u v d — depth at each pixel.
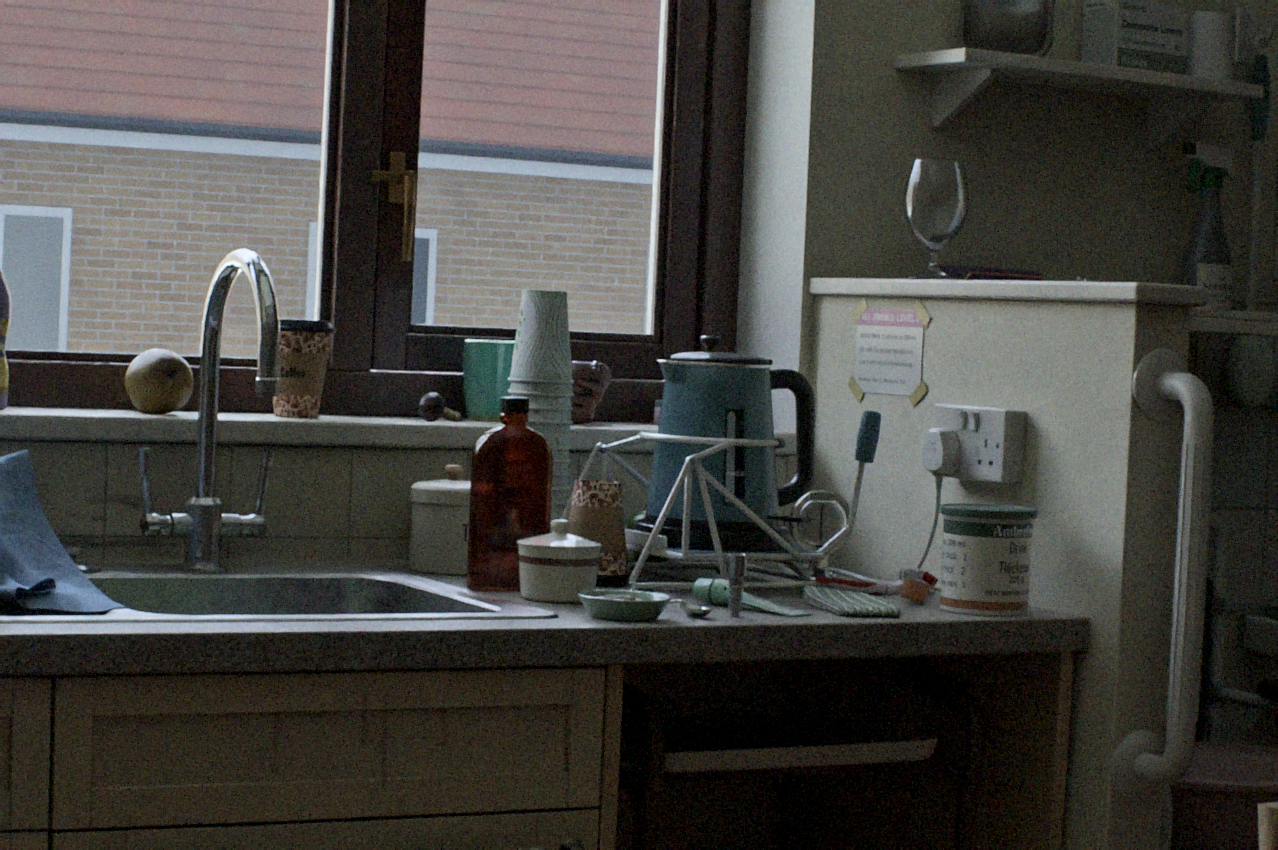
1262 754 3.392
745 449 2.991
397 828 2.496
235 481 3.018
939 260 3.481
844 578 3.207
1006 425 2.965
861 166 3.415
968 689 2.919
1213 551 3.632
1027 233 3.549
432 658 2.488
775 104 3.449
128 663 2.344
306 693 2.445
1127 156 3.626
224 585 2.878
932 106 3.462
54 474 2.914
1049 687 2.884
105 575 2.815
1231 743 3.777
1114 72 3.407
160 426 2.959
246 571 2.927
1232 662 3.768
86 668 2.325
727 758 2.767
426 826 2.511
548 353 3.101
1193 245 3.588
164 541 2.980
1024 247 3.548
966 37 3.436
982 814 2.988
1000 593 2.837
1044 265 3.565
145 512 2.878
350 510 3.089
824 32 3.377
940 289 3.118
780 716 3.155
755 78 3.496
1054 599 2.926
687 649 2.621
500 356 3.249
